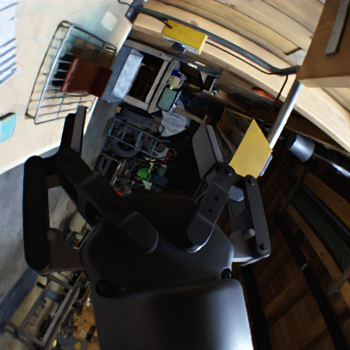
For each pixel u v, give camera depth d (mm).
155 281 99
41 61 369
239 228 151
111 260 98
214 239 124
